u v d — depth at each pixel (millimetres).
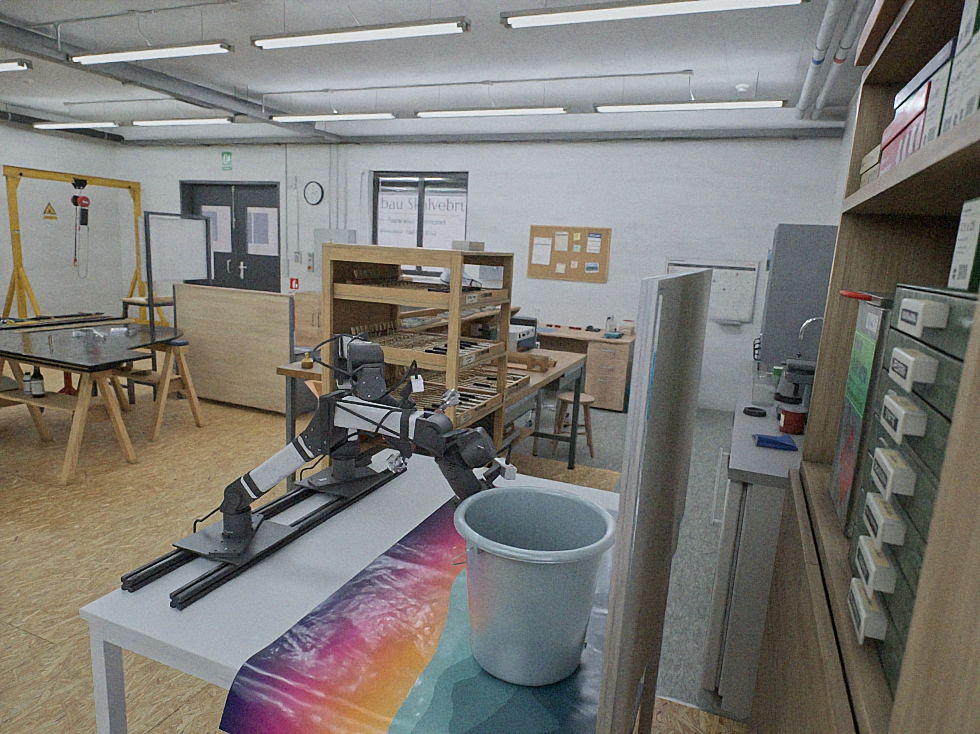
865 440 894
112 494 3750
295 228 8431
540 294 7244
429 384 3009
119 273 9806
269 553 1450
